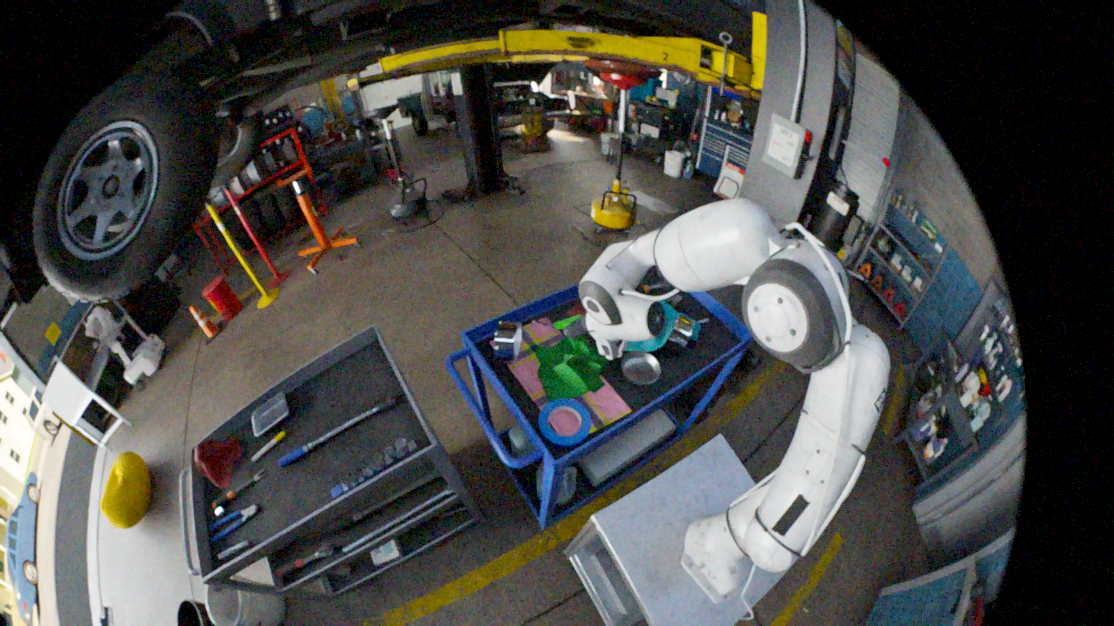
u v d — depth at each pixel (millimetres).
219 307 2546
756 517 356
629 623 1105
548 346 900
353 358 935
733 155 2631
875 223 1603
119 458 1615
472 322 2154
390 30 522
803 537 290
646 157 3956
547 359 874
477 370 1064
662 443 1429
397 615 1329
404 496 1074
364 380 887
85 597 1164
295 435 824
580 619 1255
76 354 1599
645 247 500
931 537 727
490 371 816
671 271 367
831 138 373
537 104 3866
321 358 901
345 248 2985
